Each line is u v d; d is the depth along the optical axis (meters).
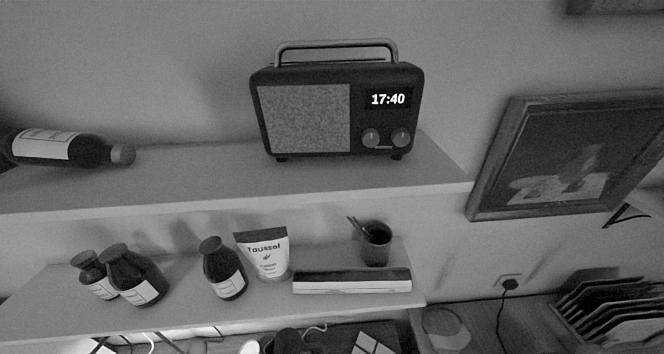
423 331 0.868
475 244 0.744
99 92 0.400
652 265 0.915
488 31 0.389
